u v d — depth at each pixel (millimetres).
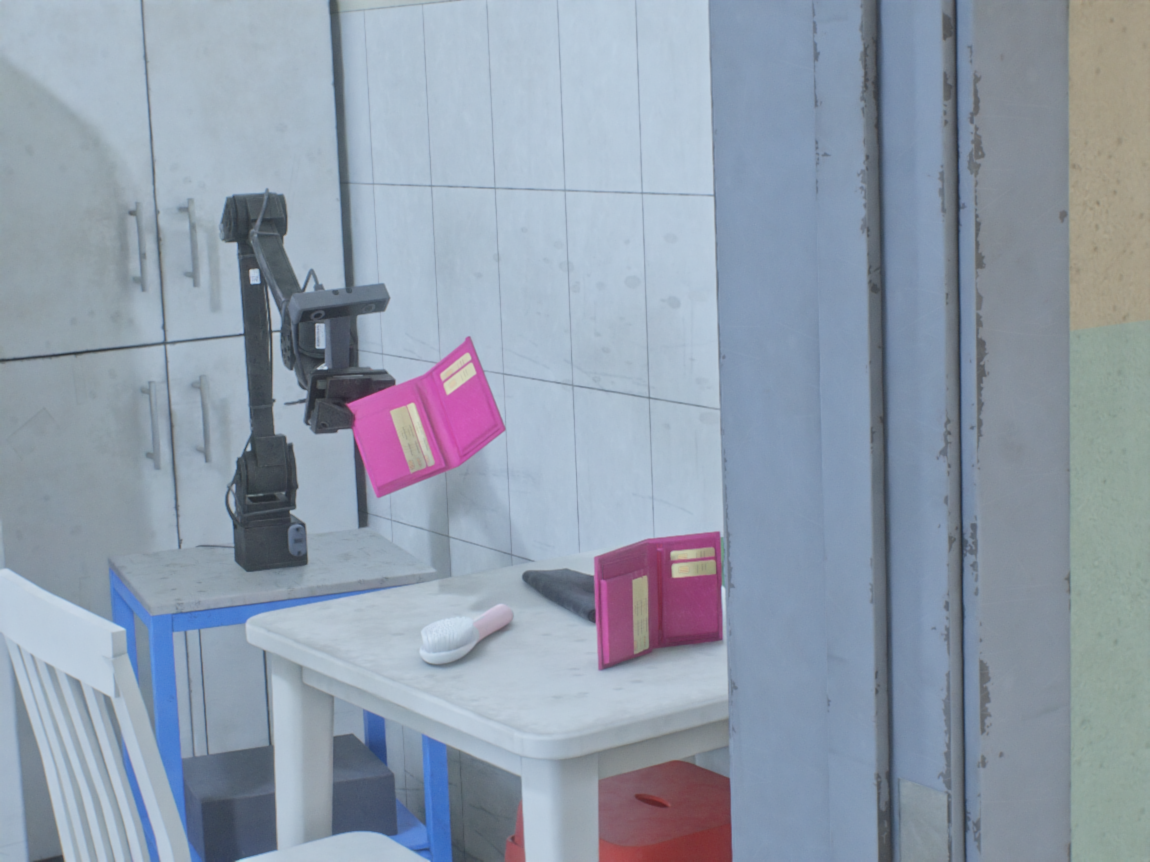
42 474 3590
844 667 951
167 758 3152
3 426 3544
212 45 3677
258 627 2700
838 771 963
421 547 3821
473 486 3648
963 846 923
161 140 3644
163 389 3695
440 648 2476
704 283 3055
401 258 3755
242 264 3254
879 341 915
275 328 3802
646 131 3124
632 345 3217
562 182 3317
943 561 902
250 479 3264
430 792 3309
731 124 983
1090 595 951
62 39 3529
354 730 3982
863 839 955
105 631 2148
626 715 2261
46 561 3611
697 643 2537
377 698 2554
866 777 948
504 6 3391
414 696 2387
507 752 2327
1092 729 961
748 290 987
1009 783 919
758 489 999
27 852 3325
